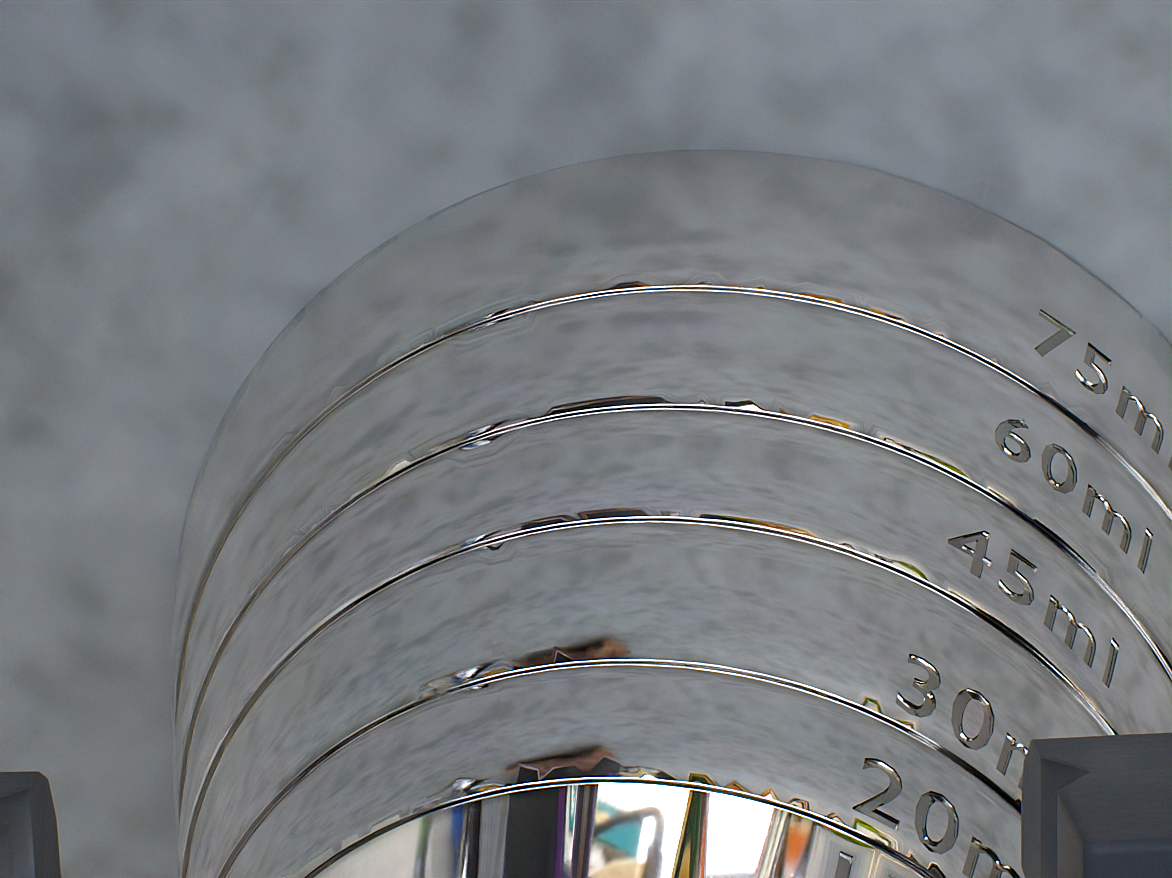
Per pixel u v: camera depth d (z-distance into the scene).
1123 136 0.173
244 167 0.180
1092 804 0.127
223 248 0.182
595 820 0.141
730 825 0.141
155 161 0.181
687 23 0.173
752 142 0.176
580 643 0.149
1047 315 0.171
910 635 0.151
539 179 0.177
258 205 0.181
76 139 0.180
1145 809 0.126
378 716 0.151
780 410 0.160
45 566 0.193
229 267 0.183
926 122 0.174
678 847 0.139
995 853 0.145
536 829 0.141
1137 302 0.177
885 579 0.154
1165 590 0.166
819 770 0.143
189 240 0.182
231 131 0.179
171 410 0.187
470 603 0.153
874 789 0.144
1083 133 0.173
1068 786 0.129
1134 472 0.169
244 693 0.162
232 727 0.162
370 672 0.153
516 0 0.174
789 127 0.175
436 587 0.155
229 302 0.184
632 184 0.174
